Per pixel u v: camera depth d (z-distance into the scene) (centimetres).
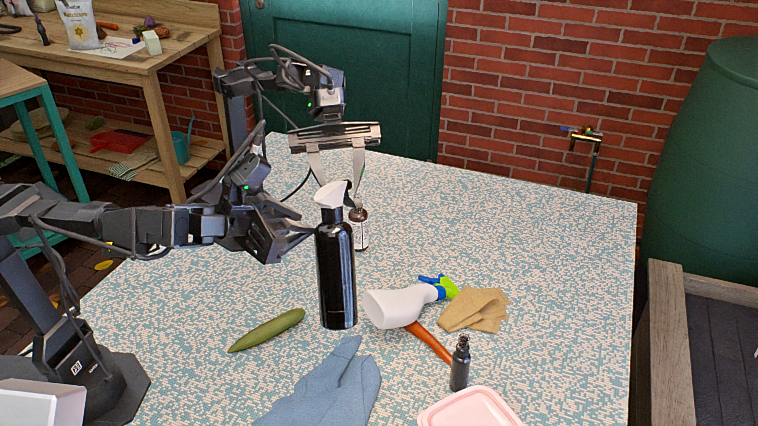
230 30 279.8
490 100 254.2
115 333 121.1
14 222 78.8
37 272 264.1
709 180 179.7
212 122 317.0
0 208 79.6
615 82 231.7
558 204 159.8
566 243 146.0
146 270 137.0
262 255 77.6
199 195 77.0
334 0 259.3
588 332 121.9
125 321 123.8
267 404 107.2
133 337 120.2
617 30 220.6
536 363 115.3
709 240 187.6
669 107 230.0
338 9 261.1
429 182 168.5
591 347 118.7
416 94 271.6
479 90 253.4
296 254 142.0
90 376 102.1
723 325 172.4
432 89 267.4
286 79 97.1
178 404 107.1
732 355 163.0
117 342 119.1
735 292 178.1
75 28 246.3
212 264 138.9
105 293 130.7
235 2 273.7
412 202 160.3
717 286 179.0
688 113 185.5
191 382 111.1
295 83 101.0
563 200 161.4
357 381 107.5
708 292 181.3
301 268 137.9
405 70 268.0
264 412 105.9
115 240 74.3
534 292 131.6
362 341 119.6
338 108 92.0
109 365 104.1
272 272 136.7
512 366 114.6
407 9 250.2
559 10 223.7
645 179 250.3
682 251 197.2
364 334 121.2
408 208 158.0
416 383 111.2
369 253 142.5
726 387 154.4
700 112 179.5
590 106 240.6
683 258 198.3
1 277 89.1
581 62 231.8
